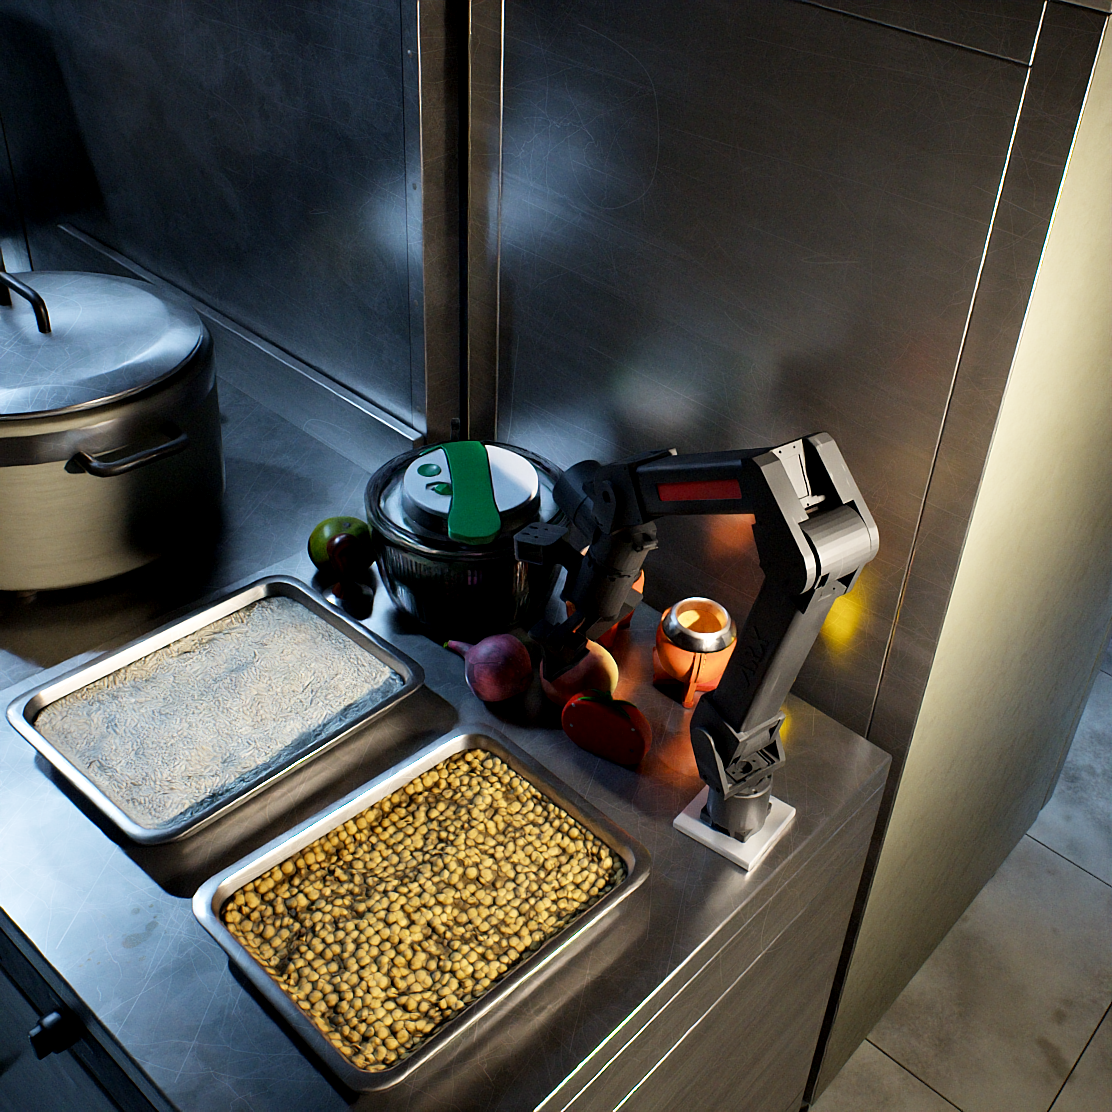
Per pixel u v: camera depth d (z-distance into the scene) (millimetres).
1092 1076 2005
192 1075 942
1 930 1075
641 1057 1091
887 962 1752
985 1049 2022
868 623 1335
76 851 1098
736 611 1461
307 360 1750
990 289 1091
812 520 980
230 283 1803
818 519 982
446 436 1664
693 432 1393
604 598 1239
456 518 1317
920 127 1075
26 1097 1321
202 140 1706
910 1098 1933
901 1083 1952
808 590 983
